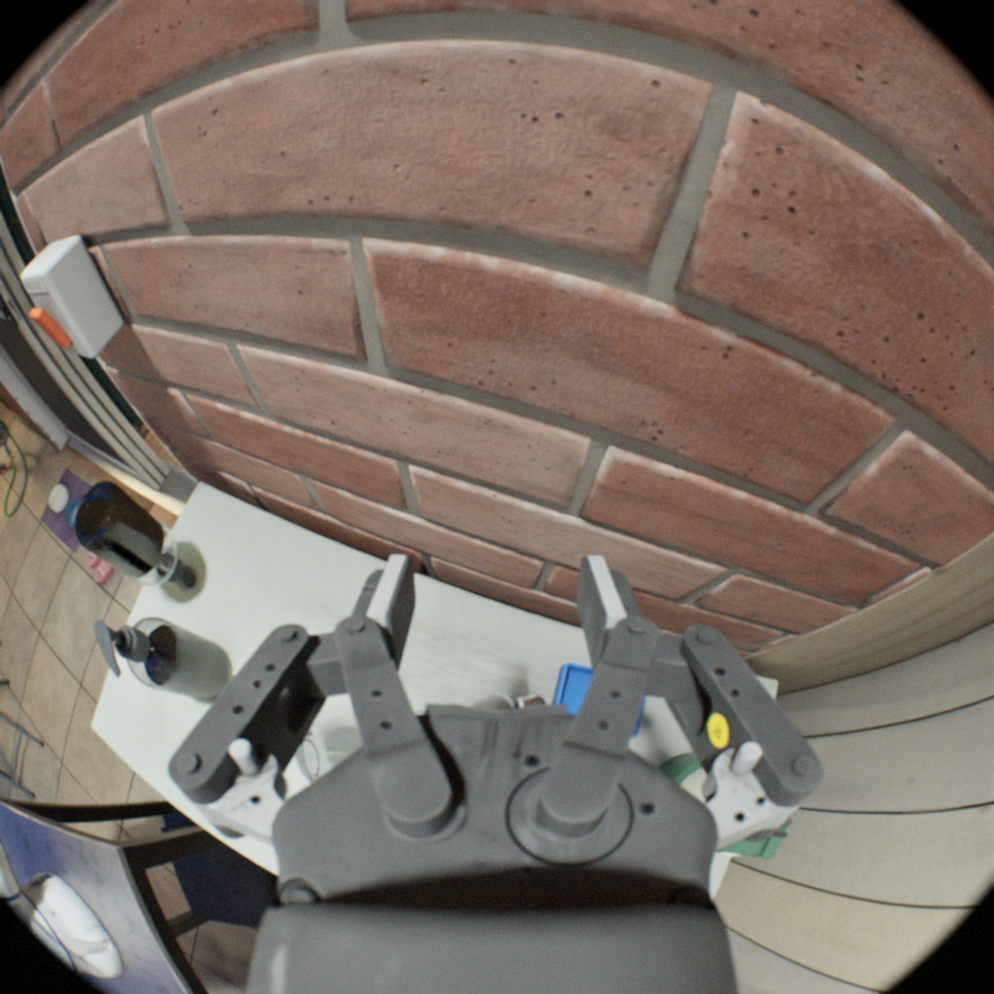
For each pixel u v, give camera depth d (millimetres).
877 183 64
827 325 113
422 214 138
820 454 162
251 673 92
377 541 474
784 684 473
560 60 77
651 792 66
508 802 66
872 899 140
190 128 108
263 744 82
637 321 149
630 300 143
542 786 62
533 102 91
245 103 100
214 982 483
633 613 126
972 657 196
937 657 248
